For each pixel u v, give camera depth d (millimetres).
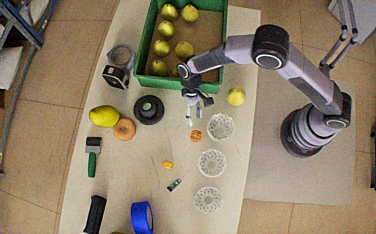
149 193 930
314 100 648
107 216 919
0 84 1808
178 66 775
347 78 1809
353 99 1062
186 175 936
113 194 940
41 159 1862
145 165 959
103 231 904
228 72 1028
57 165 1837
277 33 520
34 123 1950
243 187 905
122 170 962
